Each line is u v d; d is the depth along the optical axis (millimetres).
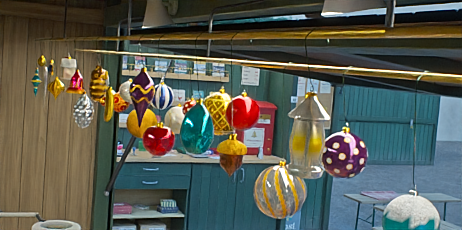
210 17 1255
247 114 1071
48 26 2703
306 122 560
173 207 6315
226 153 714
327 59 2105
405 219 660
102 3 2780
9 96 2672
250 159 6428
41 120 2732
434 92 2378
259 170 6511
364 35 494
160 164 6092
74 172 2811
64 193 2803
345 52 1304
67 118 2774
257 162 6453
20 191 2729
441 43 967
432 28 423
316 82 7245
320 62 2175
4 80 2658
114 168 2820
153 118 1674
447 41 956
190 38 866
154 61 6499
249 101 1081
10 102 2676
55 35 2718
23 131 2709
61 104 2758
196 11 1664
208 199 6328
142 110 1086
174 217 6570
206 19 1731
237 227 6482
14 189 2719
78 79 1681
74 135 2794
